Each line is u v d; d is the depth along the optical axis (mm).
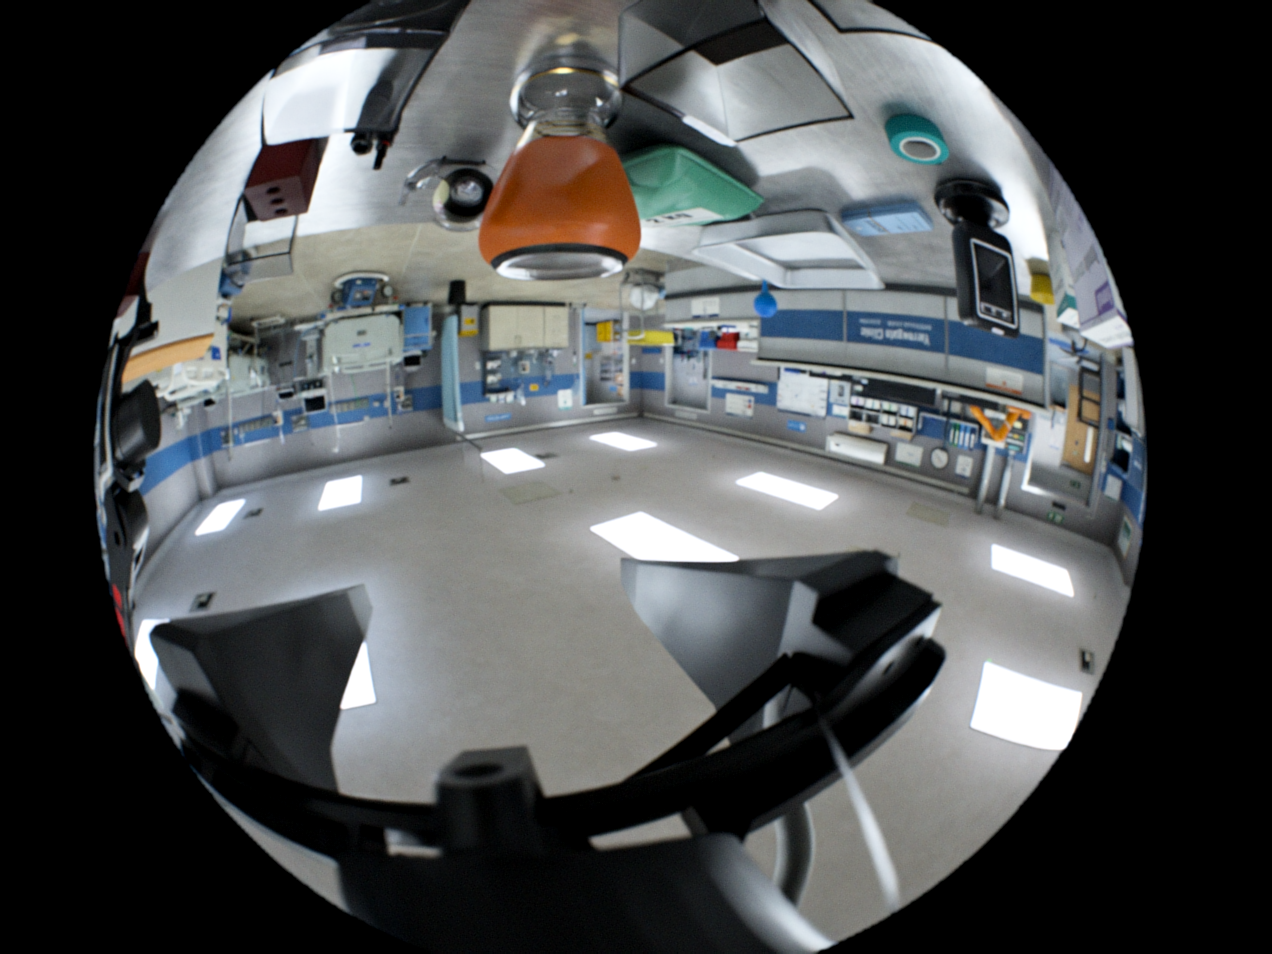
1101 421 1364
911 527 3134
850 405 4721
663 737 1336
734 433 6829
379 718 1224
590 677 1722
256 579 1991
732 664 74
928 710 1097
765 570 69
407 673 1574
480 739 1259
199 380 1180
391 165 209
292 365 4261
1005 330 179
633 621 2189
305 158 112
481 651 1850
